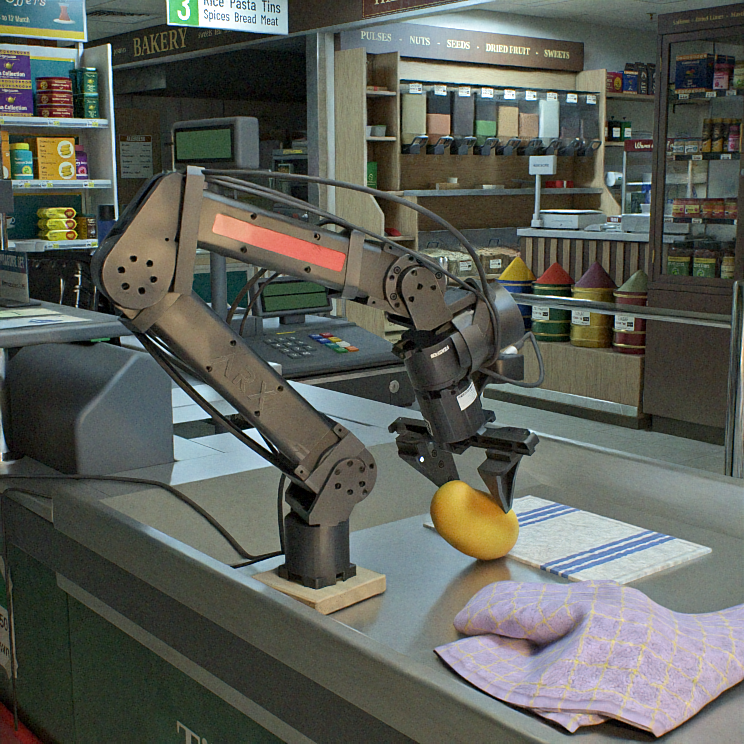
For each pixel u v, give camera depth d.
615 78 8.302
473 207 7.839
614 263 5.686
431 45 7.331
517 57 7.843
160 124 10.503
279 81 10.123
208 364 0.949
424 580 1.080
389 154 7.082
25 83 5.678
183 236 0.902
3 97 5.617
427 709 0.696
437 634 0.952
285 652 0.821
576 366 5.532
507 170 8.003
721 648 0.840
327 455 0.997
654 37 8.878
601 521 1.249
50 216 5.852
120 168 9.349
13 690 1.284
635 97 8.443
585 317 5.509
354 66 6.787
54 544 1.153
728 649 0.841
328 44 6.903
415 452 1.110
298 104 11.455
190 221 0.900
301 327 2.464
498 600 0.923
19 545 1.234
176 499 1.214
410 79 6.982
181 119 10.601
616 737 0.775
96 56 5.988
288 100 11.251
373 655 0.738
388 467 1.375
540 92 7.989
